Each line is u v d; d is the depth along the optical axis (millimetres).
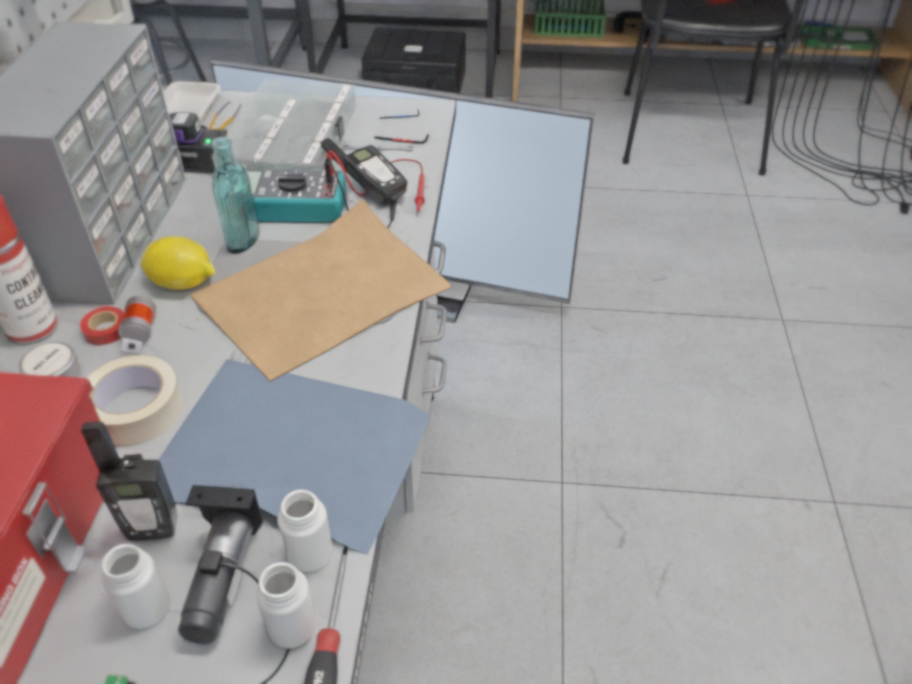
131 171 1183
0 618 736
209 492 832
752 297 2353
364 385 1046
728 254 2493
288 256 1220
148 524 864
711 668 1586
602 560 1753
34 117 1007
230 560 827
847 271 2435
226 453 968
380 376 1057
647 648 1615
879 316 2295
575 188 1992
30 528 773
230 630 813
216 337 1109
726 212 2646
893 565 1743
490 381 2122
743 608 1674
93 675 781
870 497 1866
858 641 1624
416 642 1624
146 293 1173
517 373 2142
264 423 1000
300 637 787
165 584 849
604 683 1566
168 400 978
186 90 1581
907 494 1871
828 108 3121
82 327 1097
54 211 1050
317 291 1164
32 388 847
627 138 2816
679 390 2099
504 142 1964
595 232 2572
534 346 2213
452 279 2298
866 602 1683
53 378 857
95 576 855
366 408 1018
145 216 1236
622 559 1754
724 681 1568
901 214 2637
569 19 3133
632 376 2134
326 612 826
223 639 806
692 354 2190
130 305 1099
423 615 1664
